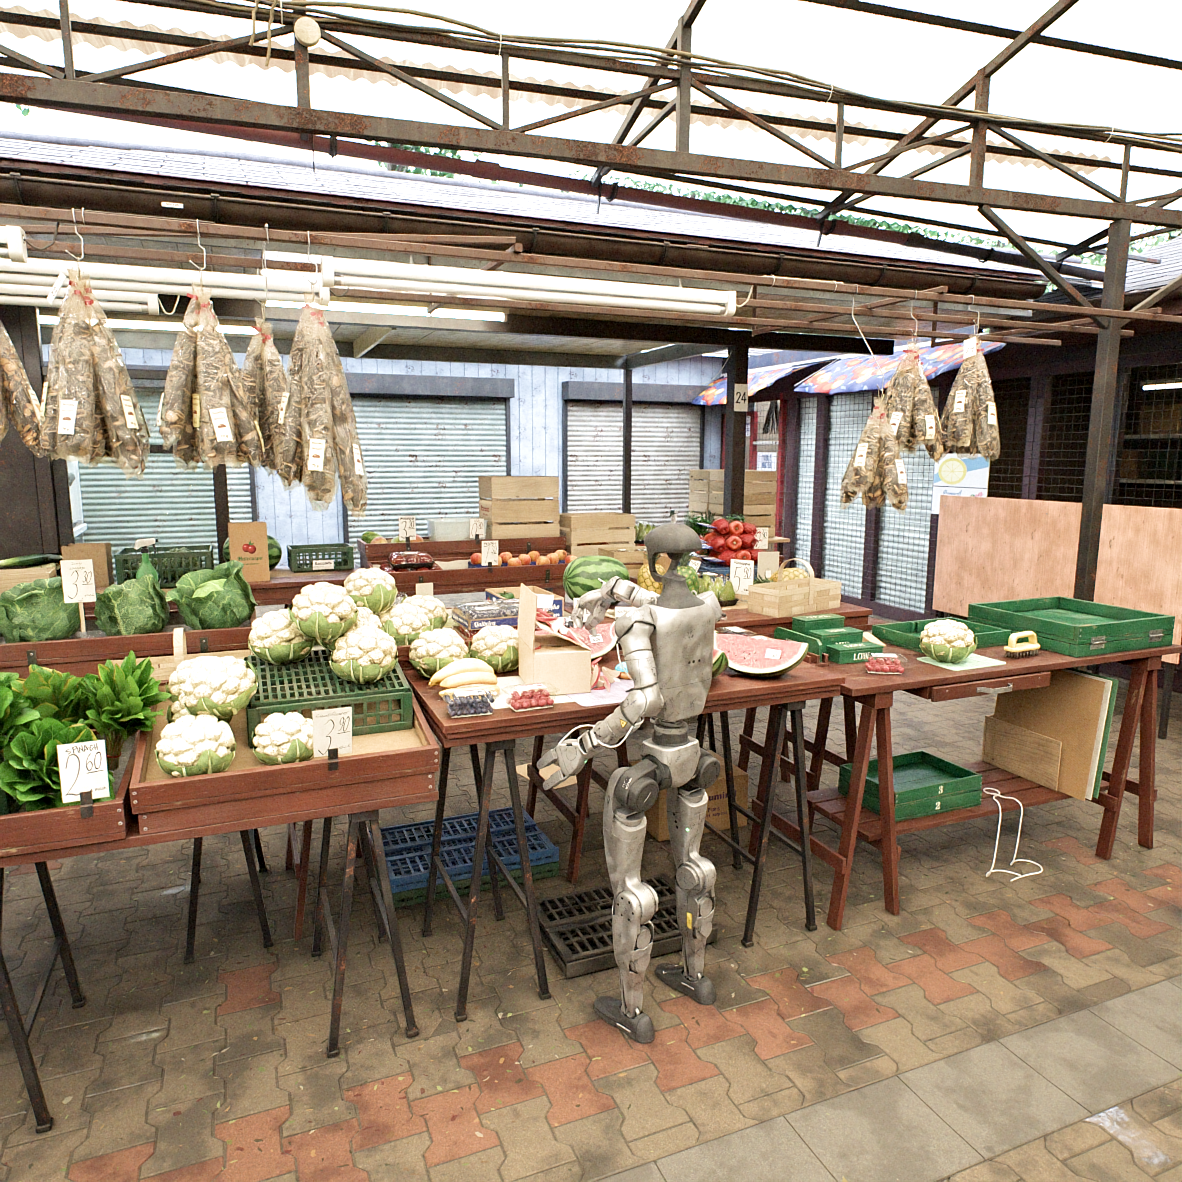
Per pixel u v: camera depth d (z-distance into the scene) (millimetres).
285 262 2544
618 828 2118
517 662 2528
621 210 4999
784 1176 1771
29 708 1869
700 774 2211
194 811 1866
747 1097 1985
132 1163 1797
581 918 2622
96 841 1790
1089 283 5138
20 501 4022
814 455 8693
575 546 4736
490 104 3315
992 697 5237
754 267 4022
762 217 4227
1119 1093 2000
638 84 3249
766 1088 2013
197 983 2405
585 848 3229
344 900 2065
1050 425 7235
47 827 1750
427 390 8563
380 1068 2076
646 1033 2163
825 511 8595
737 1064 2092
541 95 3298
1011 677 2751
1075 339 5603
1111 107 3600
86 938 2625
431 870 2613
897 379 3026
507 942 2610
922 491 7232
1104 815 3160
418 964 2496
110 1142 1852
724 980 2425
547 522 4868
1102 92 3513
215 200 3091
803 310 3264
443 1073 2059
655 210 5384
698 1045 2159
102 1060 2101
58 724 1840
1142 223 3587
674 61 2847
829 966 2491
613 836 2138
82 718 2104
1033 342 4241
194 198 3072
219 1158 1810
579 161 2838
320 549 4208
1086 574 3749
